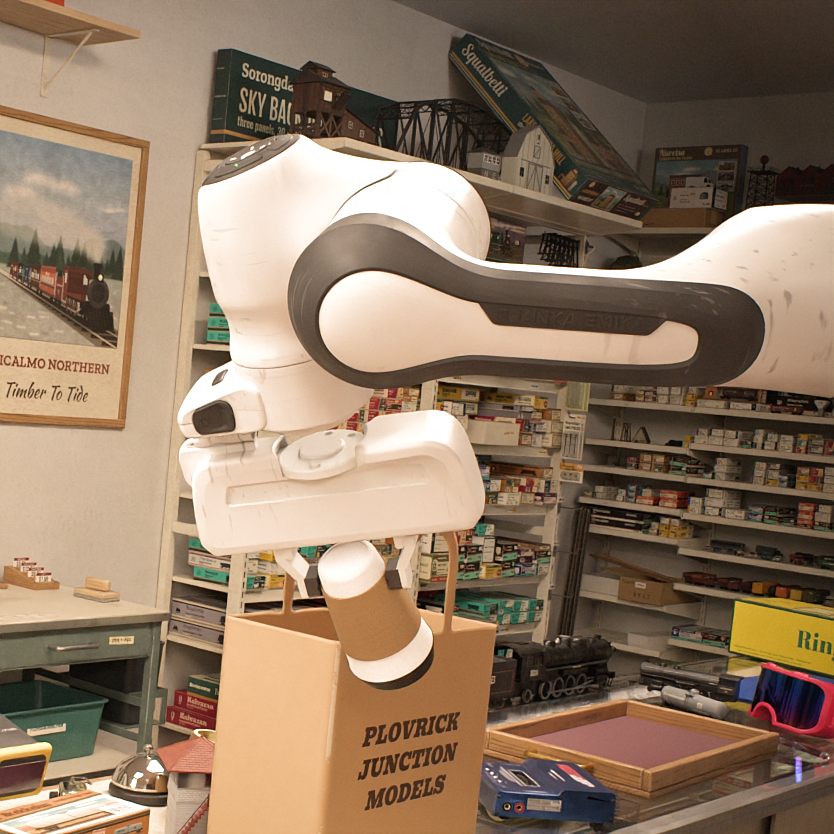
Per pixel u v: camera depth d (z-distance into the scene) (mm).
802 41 4773
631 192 4802
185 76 4128
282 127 4314
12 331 3786
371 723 1406
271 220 934
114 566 4136
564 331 836
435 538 4629
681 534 5575
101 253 3971
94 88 3900
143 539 4205
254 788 1421
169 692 4347
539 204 4578
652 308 823
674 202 5604
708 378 840
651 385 848
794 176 5348
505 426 4817
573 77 5533
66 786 1684
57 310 3884
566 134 4804
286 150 932
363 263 838
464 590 5267
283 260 943
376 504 1029
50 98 3800
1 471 3817
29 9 3510
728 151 5627
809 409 5341
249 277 950
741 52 4984
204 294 4273
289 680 1393
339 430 1062
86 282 3944
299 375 973
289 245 940
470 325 842
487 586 4976
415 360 857
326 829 1372
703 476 5492
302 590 1087
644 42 4967
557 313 831
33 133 3766
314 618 1549
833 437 5408
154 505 4221
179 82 4114
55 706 3720
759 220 863
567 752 1937
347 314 846
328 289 848
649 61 5226
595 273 838
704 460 5616
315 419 985
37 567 3777
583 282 829
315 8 4479
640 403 5645
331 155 941
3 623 3218
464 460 1002
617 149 5813
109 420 4042
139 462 4161
